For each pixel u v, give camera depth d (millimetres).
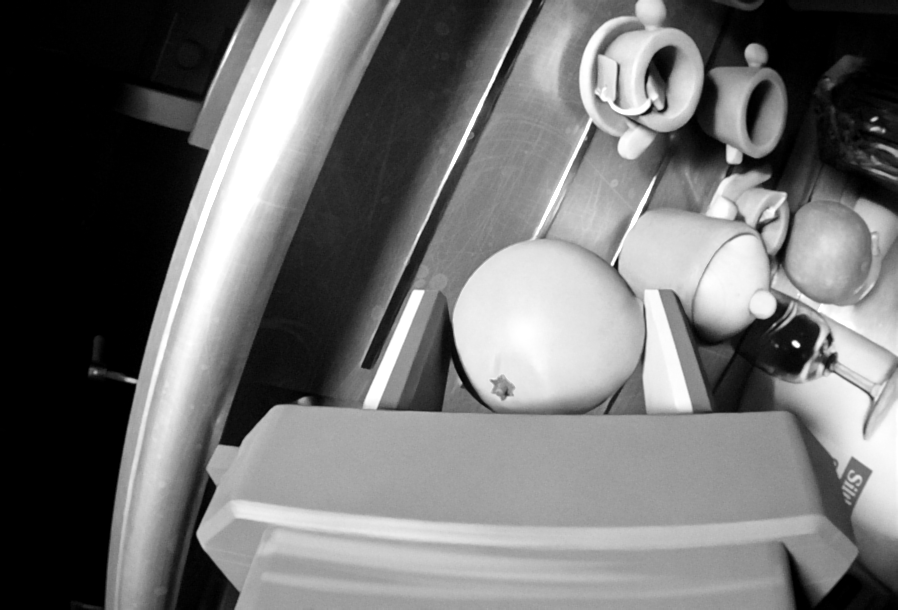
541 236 313
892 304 541
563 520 77
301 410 100
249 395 272
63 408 1036
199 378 220
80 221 917
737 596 65
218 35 739
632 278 331
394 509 82
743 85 286
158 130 936
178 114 772
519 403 139
